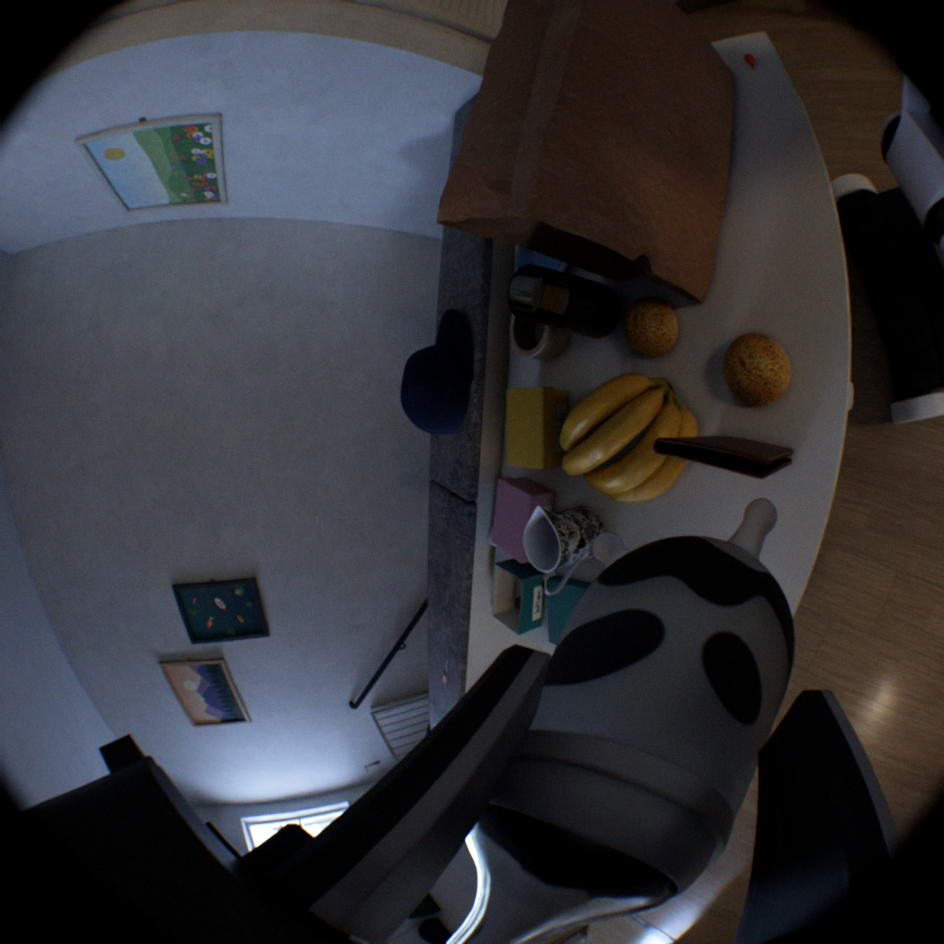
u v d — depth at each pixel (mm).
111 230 793
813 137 160
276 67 379
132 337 1005
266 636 1553
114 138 331
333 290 1458
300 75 430
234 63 316
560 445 544
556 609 556
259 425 1413
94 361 913
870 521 557
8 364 580
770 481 299
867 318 519
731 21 393
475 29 436
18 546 683
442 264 730
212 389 1267
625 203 233
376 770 2142
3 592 477
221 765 1443
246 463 1409
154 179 622
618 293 448
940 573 326
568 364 541
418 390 651
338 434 1616
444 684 866
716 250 317
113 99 204
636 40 149
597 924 1036
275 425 1452
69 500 911
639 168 226
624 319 414
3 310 483
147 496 1163
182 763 1274
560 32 153
